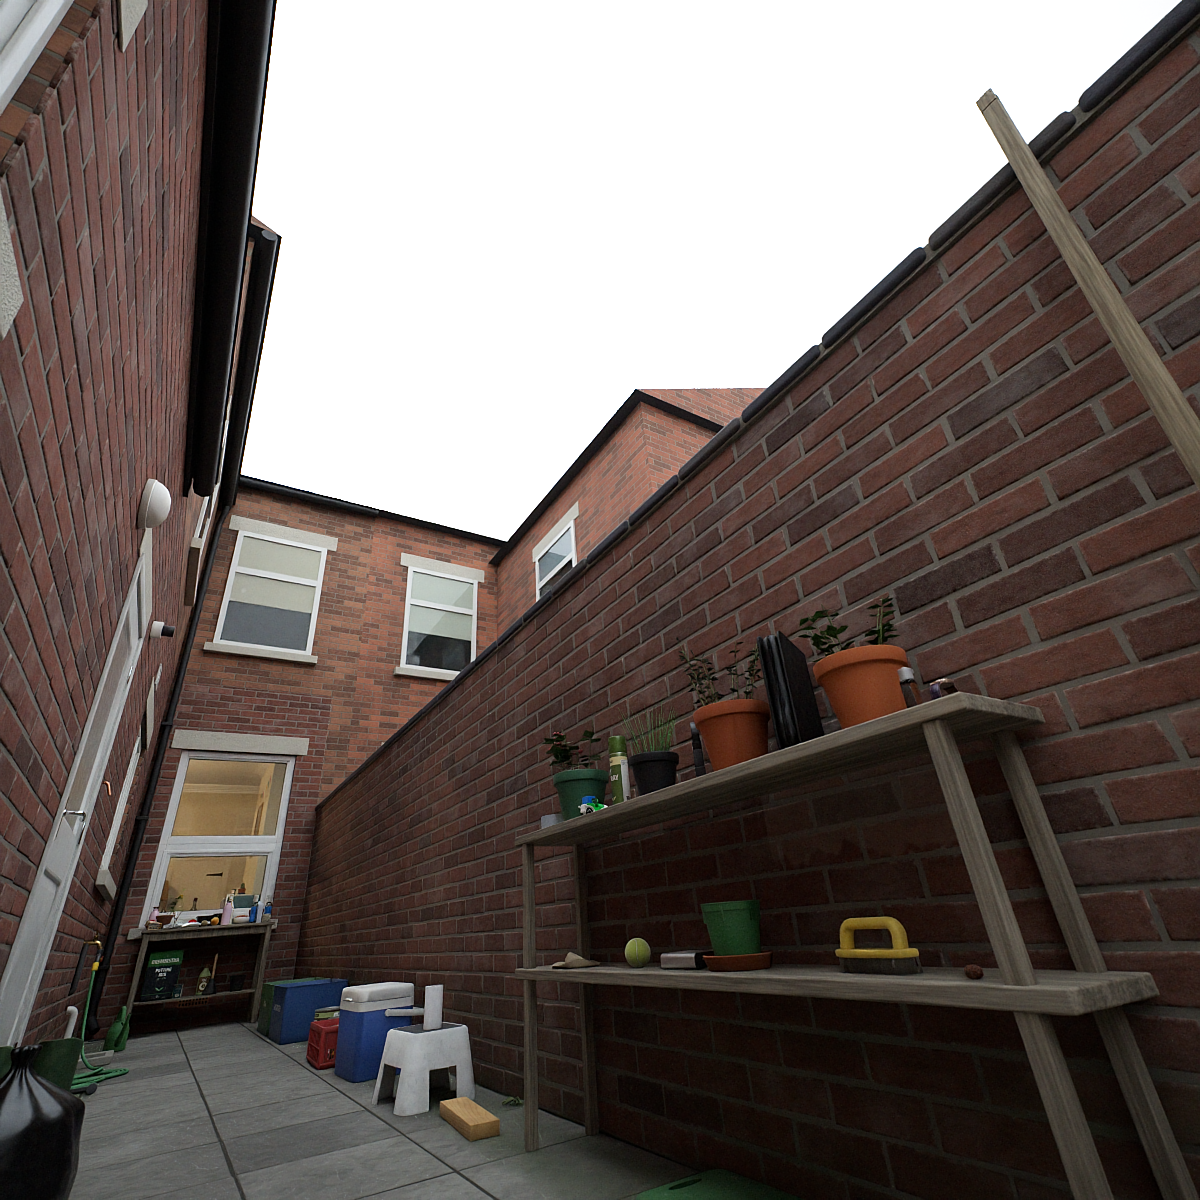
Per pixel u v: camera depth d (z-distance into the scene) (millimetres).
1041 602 1113
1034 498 1153
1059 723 1054
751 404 1855
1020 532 1164
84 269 1274
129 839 5880
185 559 4916
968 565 1232
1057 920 970
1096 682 1020
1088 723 1019
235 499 7722
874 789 1312
